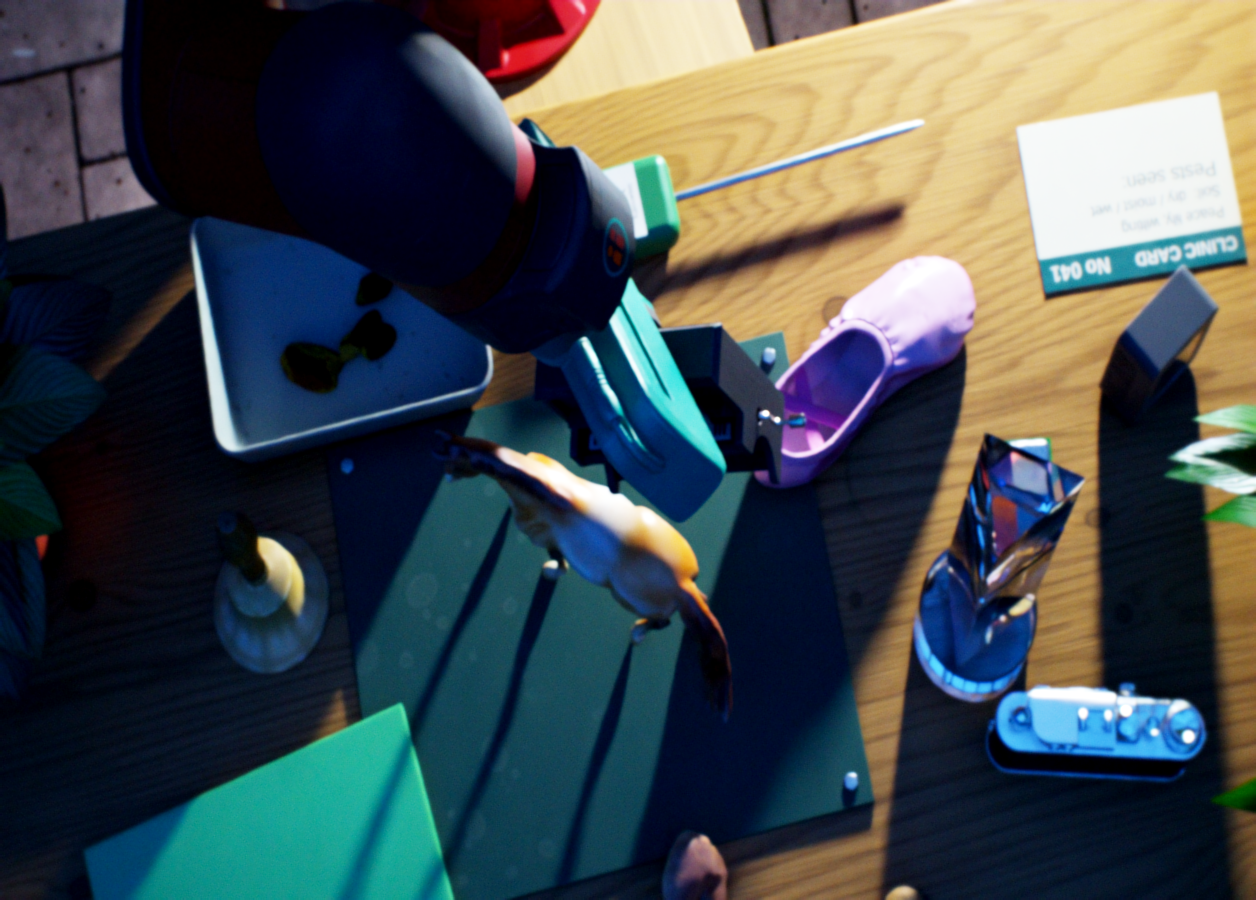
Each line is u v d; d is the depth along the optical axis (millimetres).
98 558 1614
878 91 1691
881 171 1674
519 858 1547
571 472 1617
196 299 1663
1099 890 1534
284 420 1633
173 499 1624
